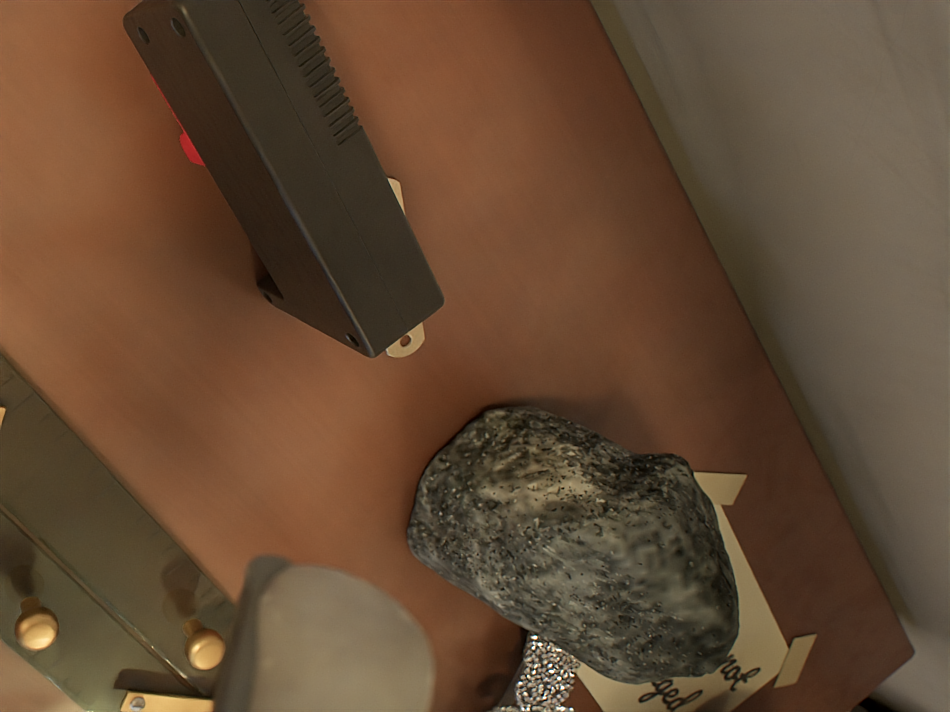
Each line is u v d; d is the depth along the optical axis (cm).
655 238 27.4
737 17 21.9
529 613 24.9
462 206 25.1
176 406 25.3
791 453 33.2
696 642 23.0
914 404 28.7
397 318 18.8
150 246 23.1
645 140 25.9
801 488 34.2
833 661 39.8
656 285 28.2
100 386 24.4
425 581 30.9
